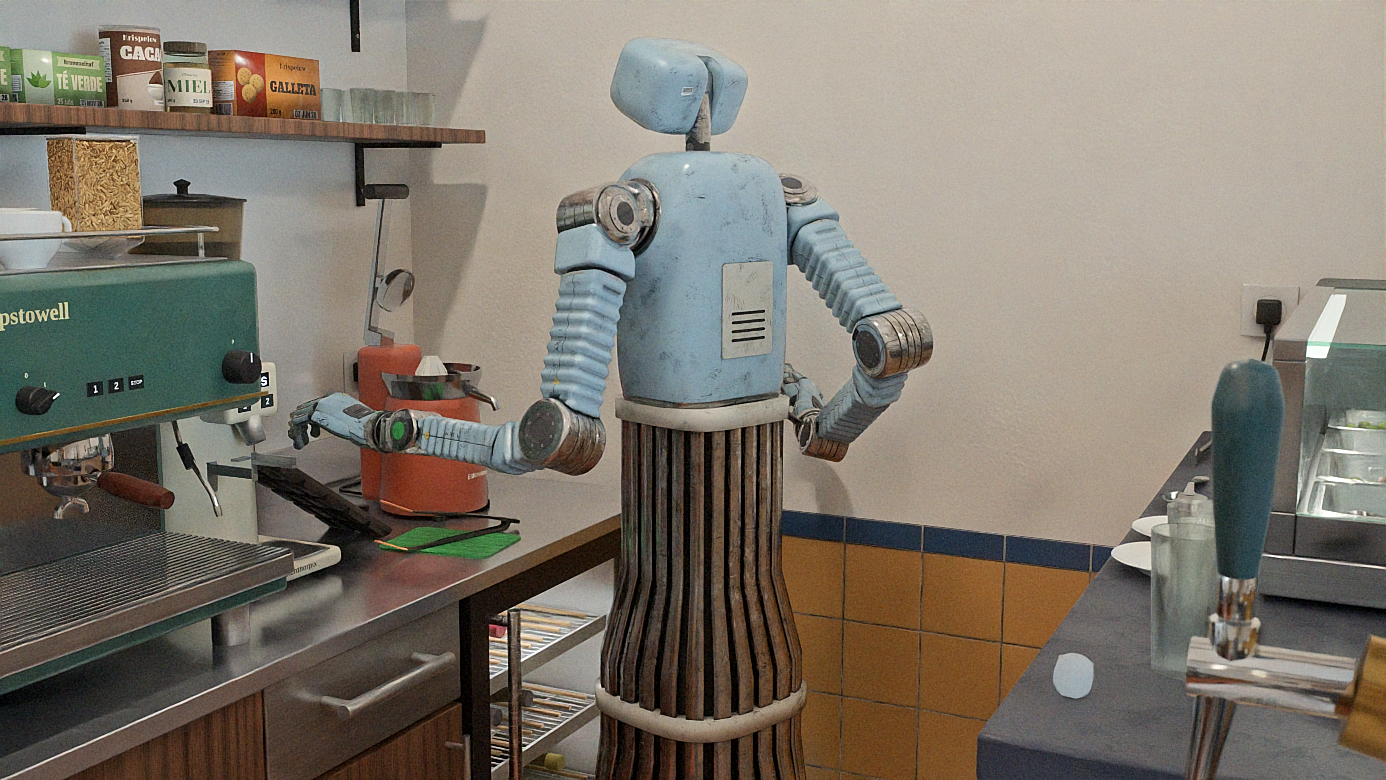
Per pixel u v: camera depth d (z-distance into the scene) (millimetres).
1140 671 1197
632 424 2141
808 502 2691
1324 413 1965
